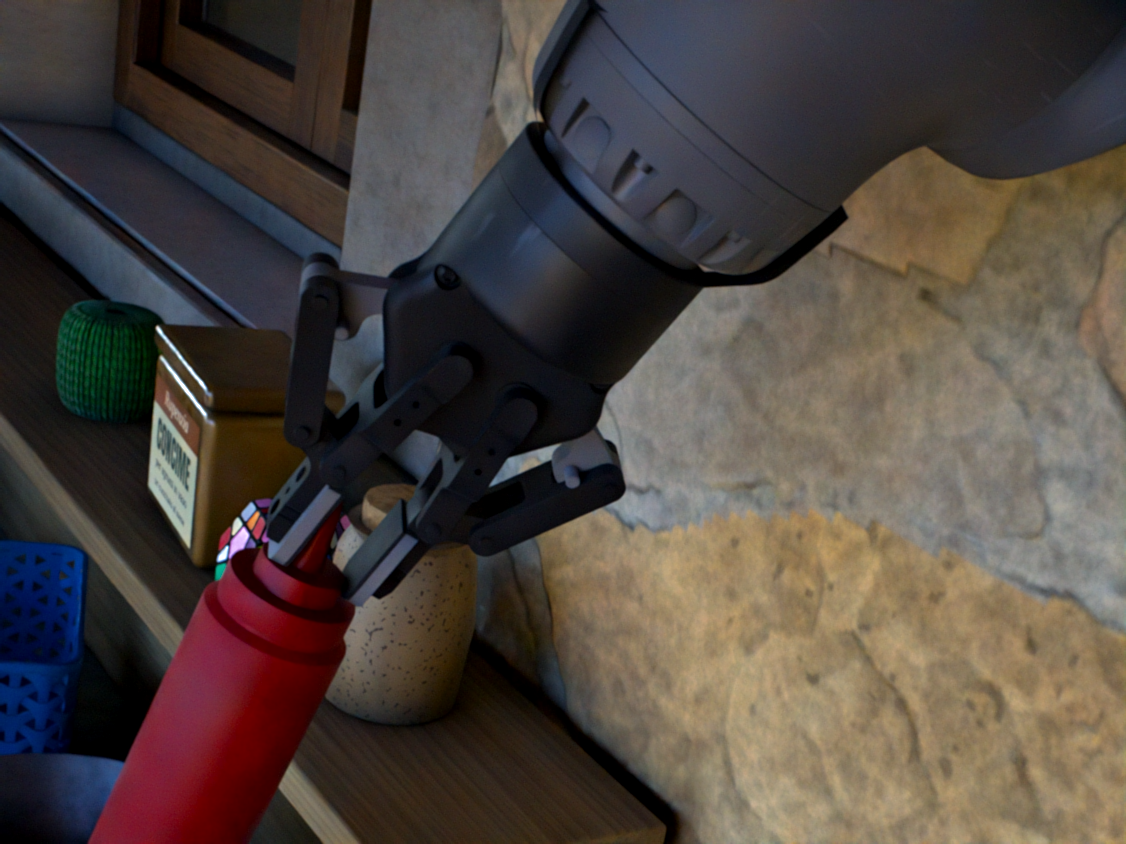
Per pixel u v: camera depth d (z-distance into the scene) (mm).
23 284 1454
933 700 731
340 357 1140
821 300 762
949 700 724
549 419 582
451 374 556
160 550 1035
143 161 1750
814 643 790
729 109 481
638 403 879
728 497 832
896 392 730
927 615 729
